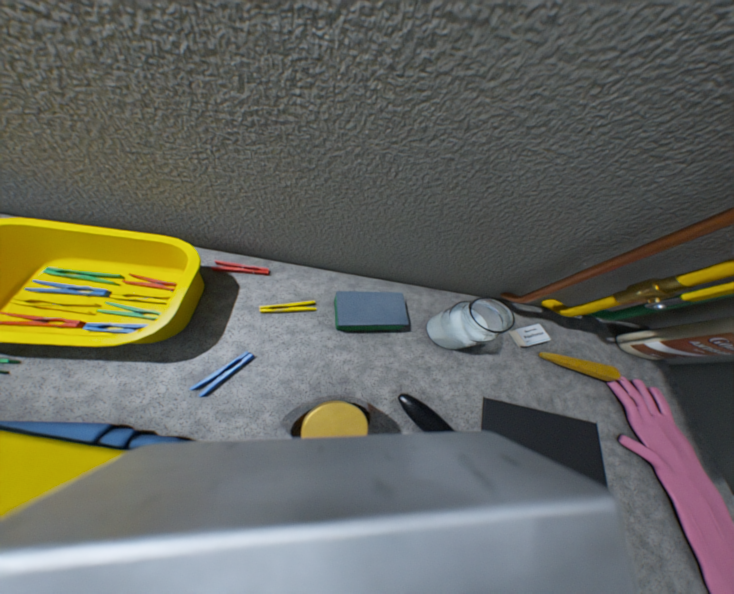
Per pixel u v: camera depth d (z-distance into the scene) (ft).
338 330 1.096
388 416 0.965
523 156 0.593
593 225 0.789
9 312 0.850
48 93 0.558
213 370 0.910
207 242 1.116
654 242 0.730
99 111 0.586
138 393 0.828
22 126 0.644
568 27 0.387
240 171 0.716
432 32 0.407
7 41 0.473
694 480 1.064
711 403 2.305
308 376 0.973
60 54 0.485
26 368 0.796
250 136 0.610
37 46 0.476
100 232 0.845
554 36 0.398
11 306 0.860
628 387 1.236
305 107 0.535
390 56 0.440
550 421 1.091
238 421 0.850
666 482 1.041
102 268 0.992
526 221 0.800
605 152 0.566
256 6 0.397
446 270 1.154
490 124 0.532
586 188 0.661
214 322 0.996
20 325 0.830
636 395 1.209
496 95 0.481
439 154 0.609
